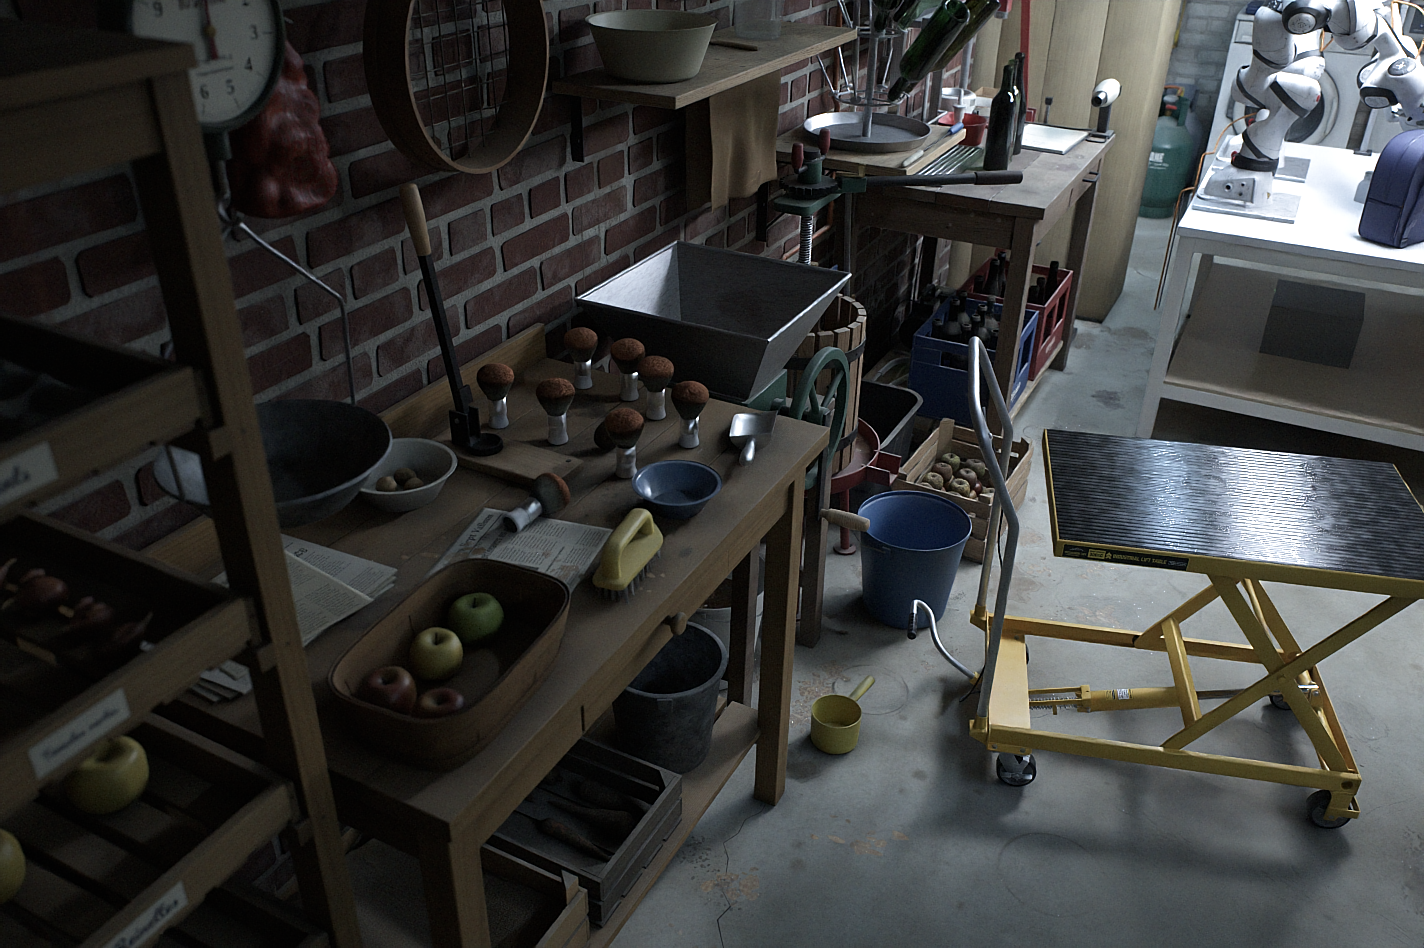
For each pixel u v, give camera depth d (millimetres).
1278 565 2090
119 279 1437
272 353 1688
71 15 1300
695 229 2774
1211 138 5696
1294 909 2216
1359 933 2170
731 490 1842
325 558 1639
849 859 2304
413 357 1973
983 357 2439
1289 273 5302
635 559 1606
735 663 2470
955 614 3011
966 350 3547
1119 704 2553
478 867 1373
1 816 893
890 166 2788
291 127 1458
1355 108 5359
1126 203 4499
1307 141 5469
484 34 1930
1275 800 2461
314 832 1227
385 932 1827
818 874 2270
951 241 4872
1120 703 2552
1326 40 5292
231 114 1170
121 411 897
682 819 2121
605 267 2452
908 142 2894
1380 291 4452
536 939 1814
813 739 2568
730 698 2520
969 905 2212
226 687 1401
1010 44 4422
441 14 1826
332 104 1678
